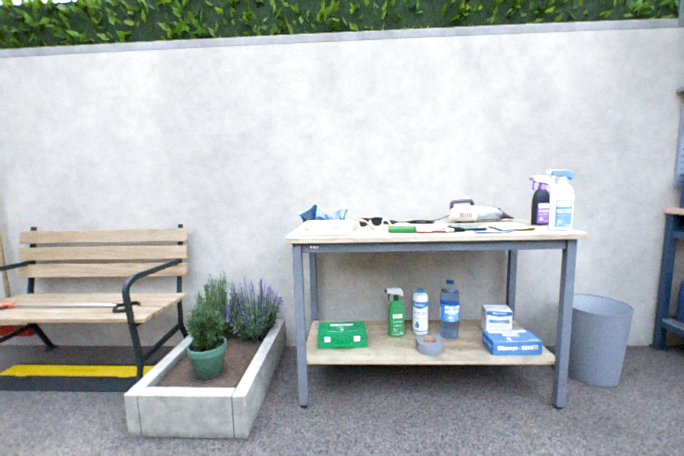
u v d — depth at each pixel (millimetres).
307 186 2030
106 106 2023
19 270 2047
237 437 1384
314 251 1478
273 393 1685
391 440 1360
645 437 1337
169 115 2012
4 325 2173
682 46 1830
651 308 2031
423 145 1966
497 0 2249
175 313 2181
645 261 1995
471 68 1897
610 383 1663
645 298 2025
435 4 2301
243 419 1371
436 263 2056
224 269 2125
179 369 1639
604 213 1969
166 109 2008
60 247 2046
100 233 2038
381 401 1604
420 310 1795
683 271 1992
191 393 1384
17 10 2416
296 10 2321
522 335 1642
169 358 1670
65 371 1847
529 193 1974
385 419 1482
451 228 1483
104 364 1913
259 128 1998
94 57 1987
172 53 1963
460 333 1825
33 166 2094
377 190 2014
